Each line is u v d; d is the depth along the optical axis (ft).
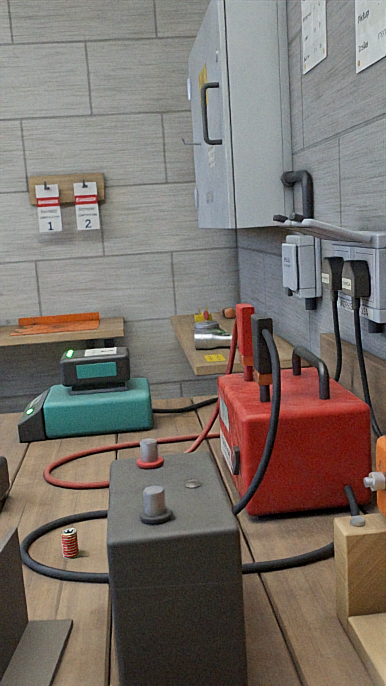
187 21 6.913
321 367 2.395
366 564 1.644
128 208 7.174
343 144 3.637
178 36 6.929
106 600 1.909
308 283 4.229
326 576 1.962
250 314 2.638
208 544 1.379
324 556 2.076
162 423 3.559
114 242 7.220
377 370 3.157
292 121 4.649
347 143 3.572
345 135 3.594
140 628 1.396
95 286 7.280
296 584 1.930
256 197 4.754
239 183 4.725
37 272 7.190
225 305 7.465
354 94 3.409
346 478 2.330
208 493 1.558
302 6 4.161
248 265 6.792
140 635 1.398
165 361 7.503
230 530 1.382
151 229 7.238
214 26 4.715
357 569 1.644
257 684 1.527
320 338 4.076
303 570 2.003
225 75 4.590
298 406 2.329
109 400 3.392
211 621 1.410
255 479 2.151
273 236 5.539
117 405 3.395
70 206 7.108
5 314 7.231
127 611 1.386
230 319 6.631
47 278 7.212
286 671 1.564
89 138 7.010
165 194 7.190
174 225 7.256
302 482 2.315
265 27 4.563
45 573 2.056
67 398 3.429
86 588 1.980
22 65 6.821
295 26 4.382
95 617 1.830
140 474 1.704
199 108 5.922
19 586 1.739
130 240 7.234
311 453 2.300
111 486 1.645
